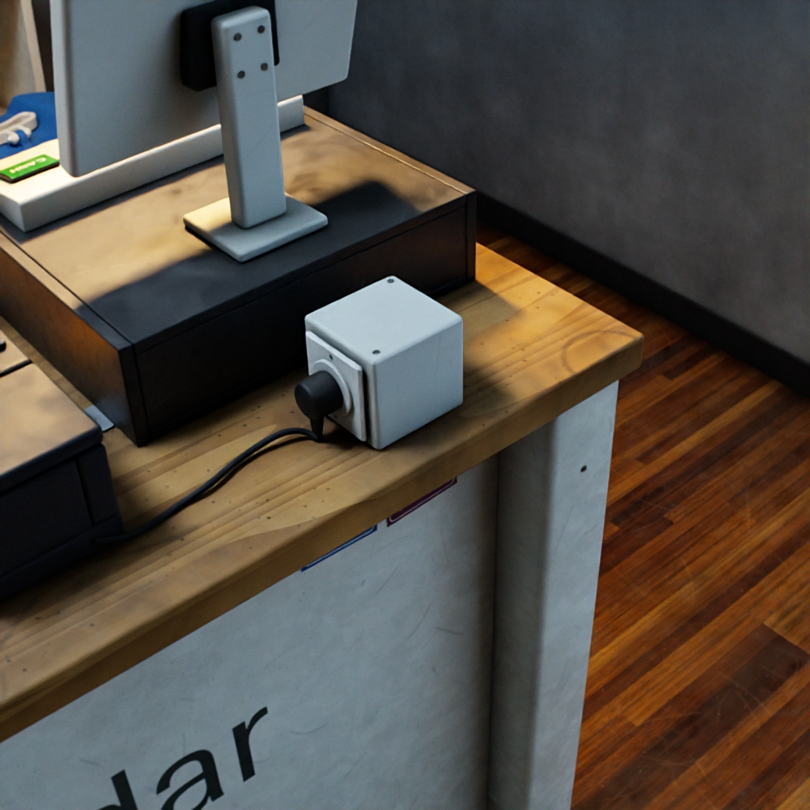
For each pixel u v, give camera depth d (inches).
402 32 125.84
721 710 78.34
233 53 40.34
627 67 104.28
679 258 109.56
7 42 103.43
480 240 125.74
